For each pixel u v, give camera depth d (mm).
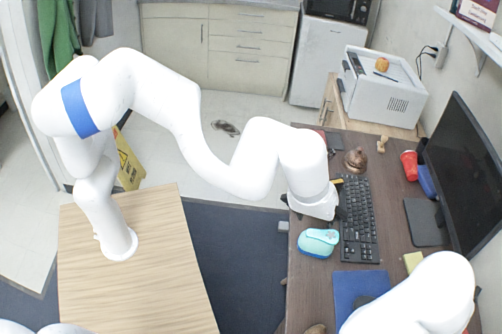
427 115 1400
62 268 775
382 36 2077
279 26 2222
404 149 1251
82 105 361
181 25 2277
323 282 805
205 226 1760
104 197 659
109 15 1473
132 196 1005
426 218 965
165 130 2337
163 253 867
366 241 886
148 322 708
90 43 1500
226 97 2711
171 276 817
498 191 583
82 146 552
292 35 2288
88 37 1466
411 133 1396
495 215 581
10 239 1486
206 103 2625
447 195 842
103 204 661
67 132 408
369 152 1214
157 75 423
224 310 1408
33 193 1774
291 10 2079
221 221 1794
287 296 772
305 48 2203
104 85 359
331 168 1130
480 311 740
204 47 2411
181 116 437
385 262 854
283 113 2601
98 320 685
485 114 902
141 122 2390
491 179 619
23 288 1281
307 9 2048
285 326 711
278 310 1426
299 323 716
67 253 815
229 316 1387
